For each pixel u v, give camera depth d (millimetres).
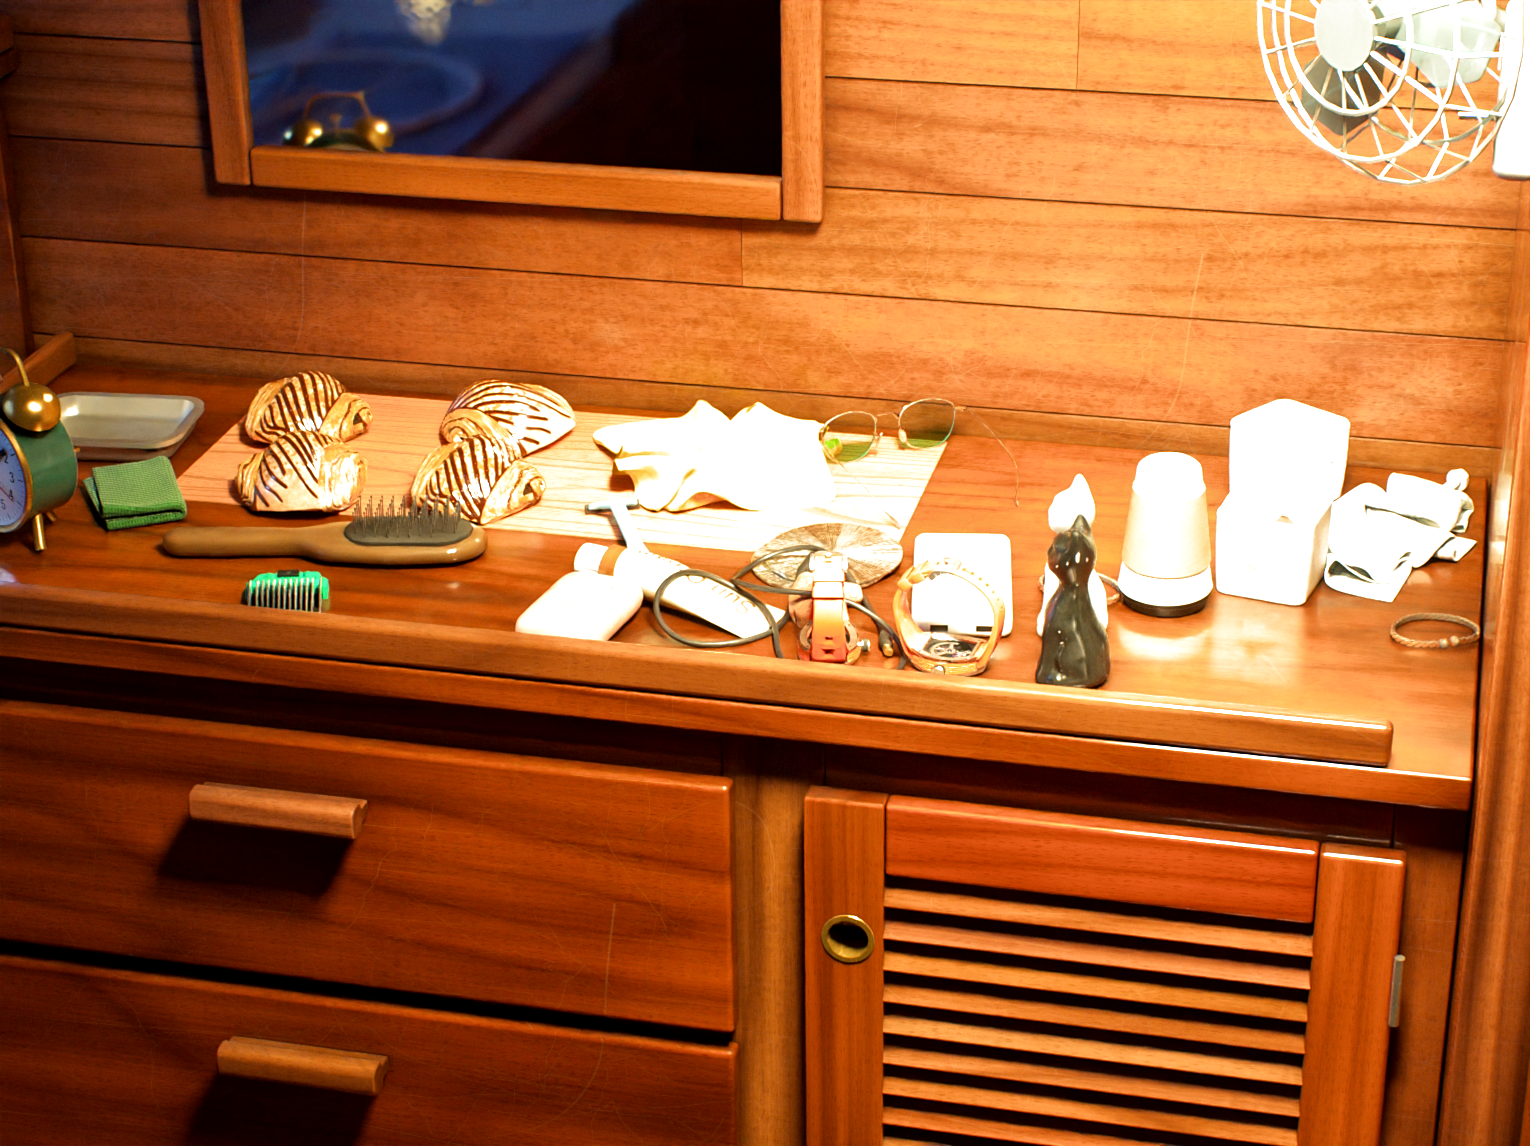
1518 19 1525
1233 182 2218
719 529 2191
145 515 2211
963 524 2196
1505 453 1840
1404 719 1908
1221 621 2042
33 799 2117
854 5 2231
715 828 1988
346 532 2146
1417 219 2197
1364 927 1900
